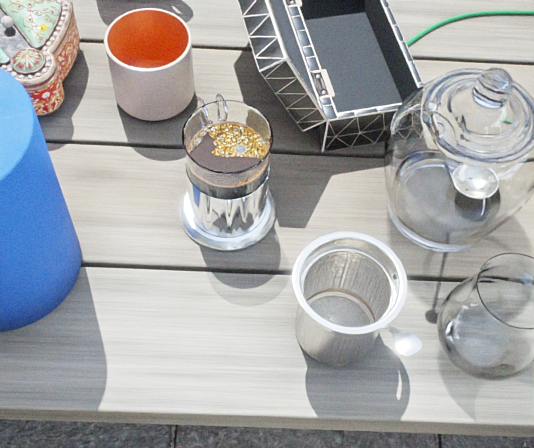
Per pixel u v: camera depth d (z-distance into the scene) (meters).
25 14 0.735
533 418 0.631
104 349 0.644
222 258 0.693
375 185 0.742
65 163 0.738
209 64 0.810
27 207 0.538
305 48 0.760
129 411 0.619
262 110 0.782
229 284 0.680
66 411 0.620
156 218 0.711
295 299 0.676
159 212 0.715
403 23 0.855
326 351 0.621
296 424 0.639
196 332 0.655
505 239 0.718
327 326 0.564
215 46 0.826
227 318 0.663
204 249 0.697
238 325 0.660
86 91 0.784
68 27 0.754
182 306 0.667
